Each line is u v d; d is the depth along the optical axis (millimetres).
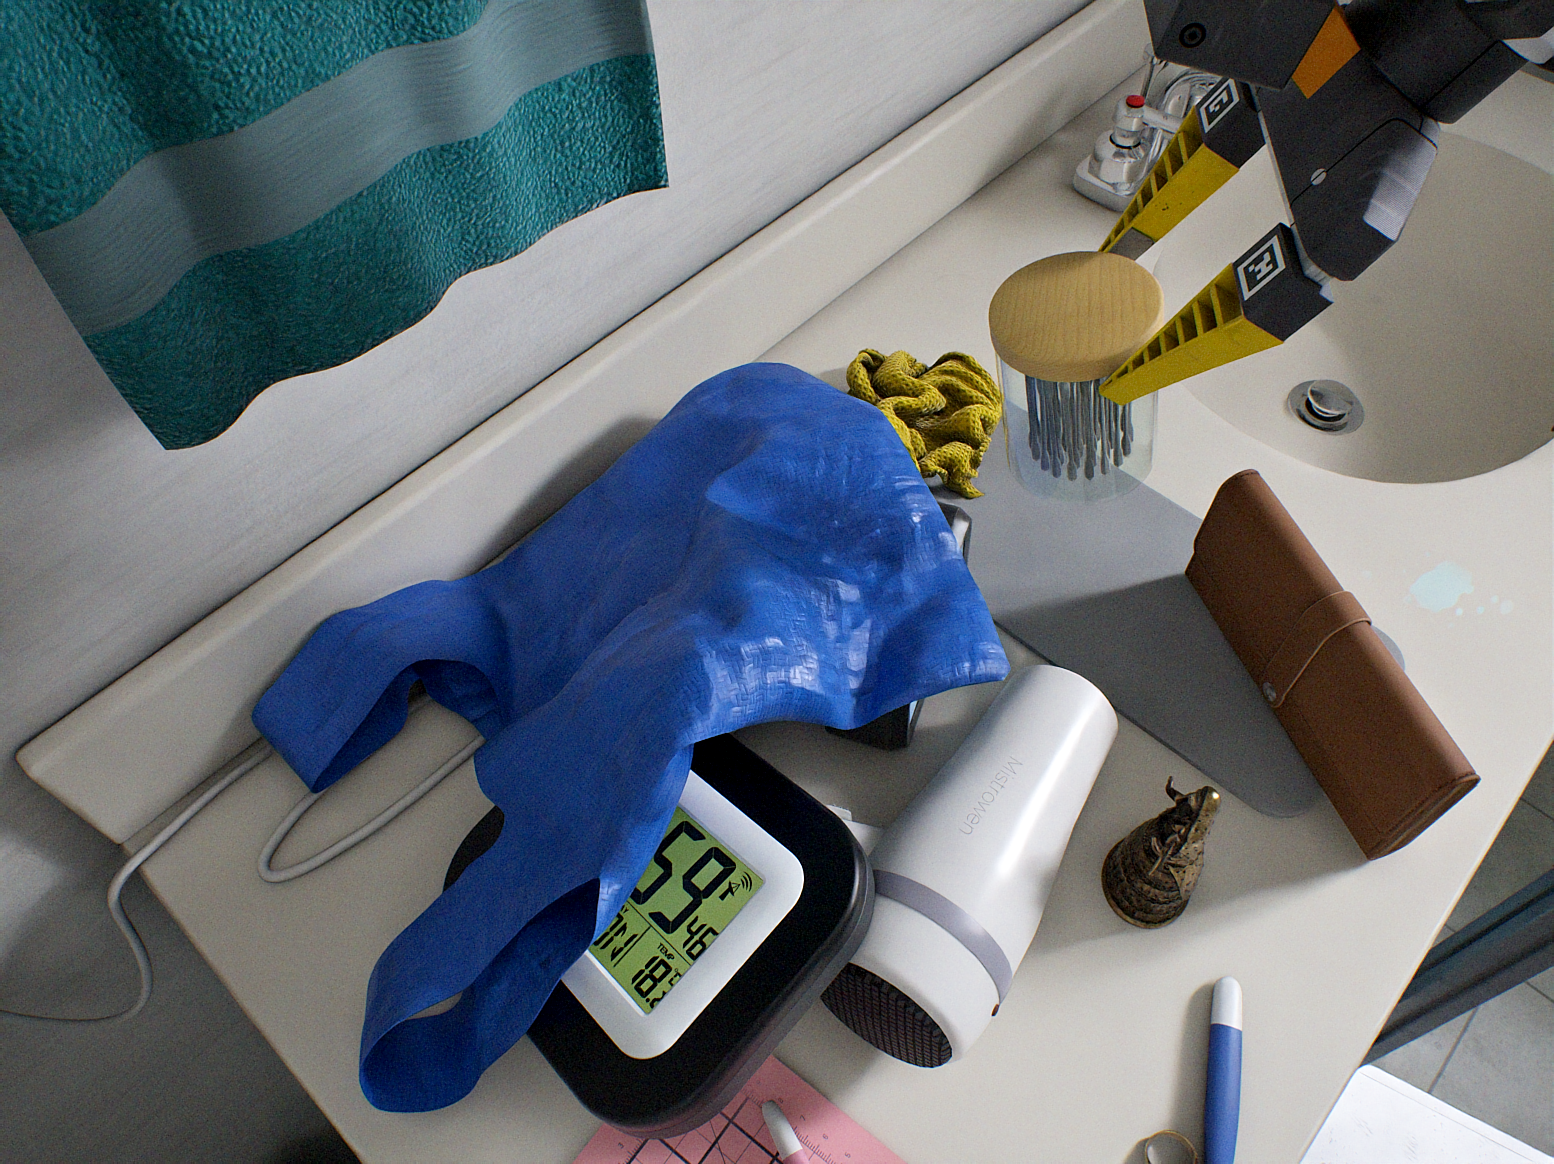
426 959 515
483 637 635
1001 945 494
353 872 590
